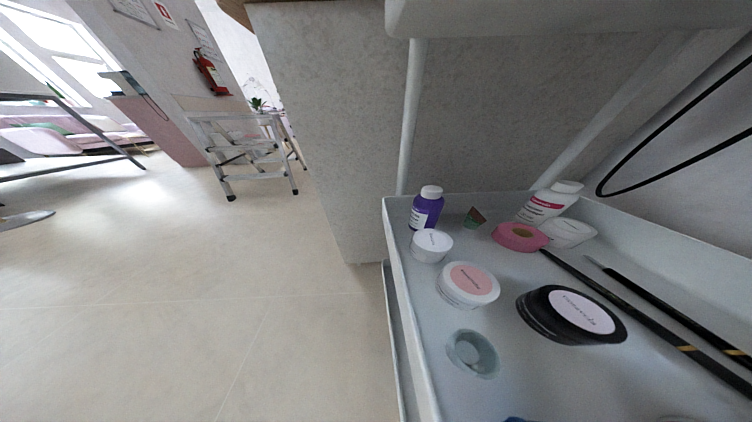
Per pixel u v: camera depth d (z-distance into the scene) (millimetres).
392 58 184
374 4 155
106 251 738
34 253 741
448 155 278
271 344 417
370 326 445
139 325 465
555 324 125
